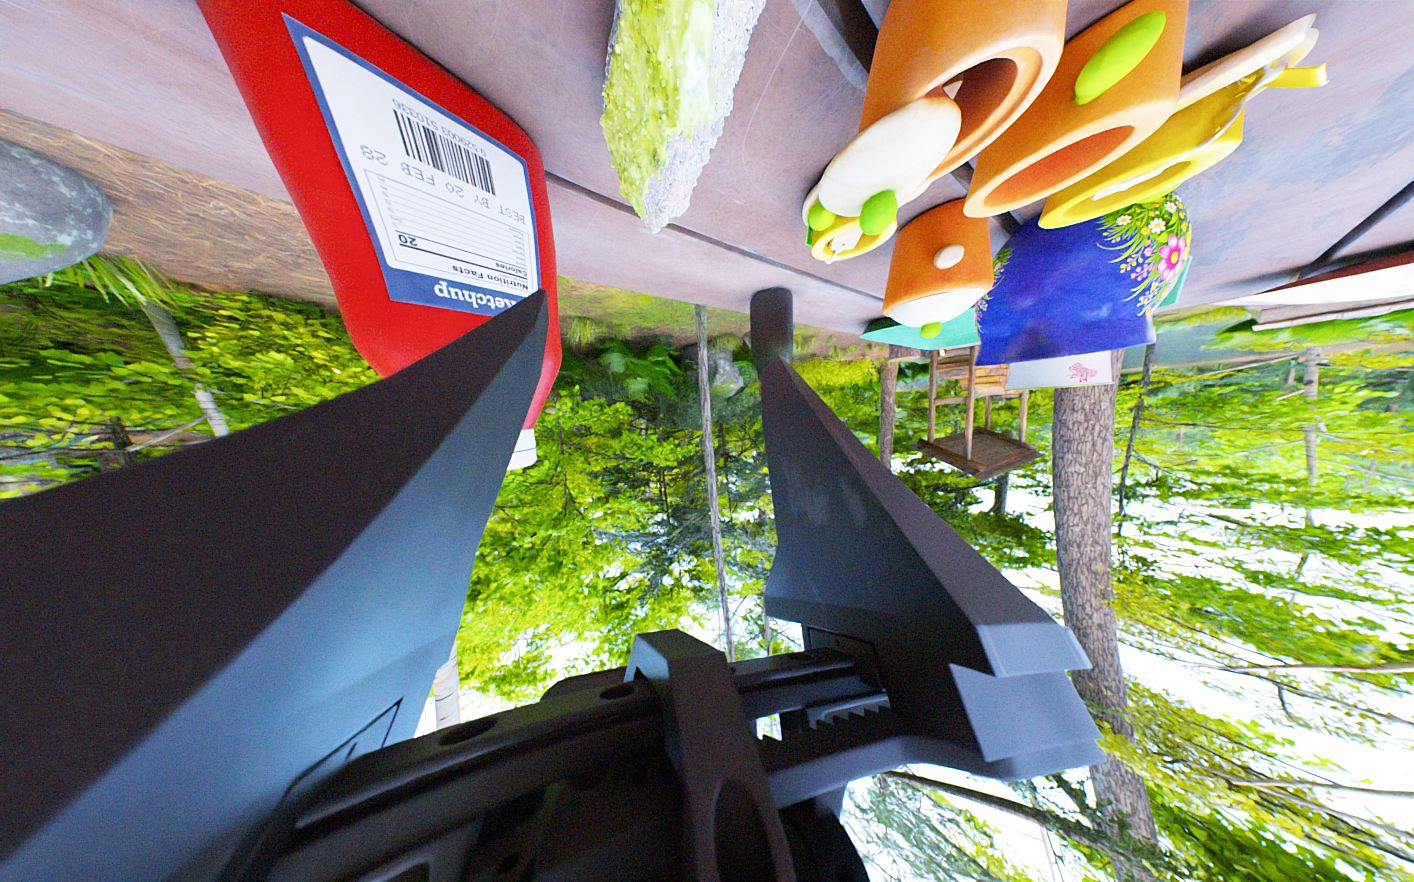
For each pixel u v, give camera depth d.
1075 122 0.158
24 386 2.553
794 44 0.143
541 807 0.062
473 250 0.152
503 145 0.161
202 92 0.178
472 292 0.153
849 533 0.071
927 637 0.057
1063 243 0.274
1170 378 8.148
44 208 1.406
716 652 0.051
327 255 0.136
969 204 0.193
